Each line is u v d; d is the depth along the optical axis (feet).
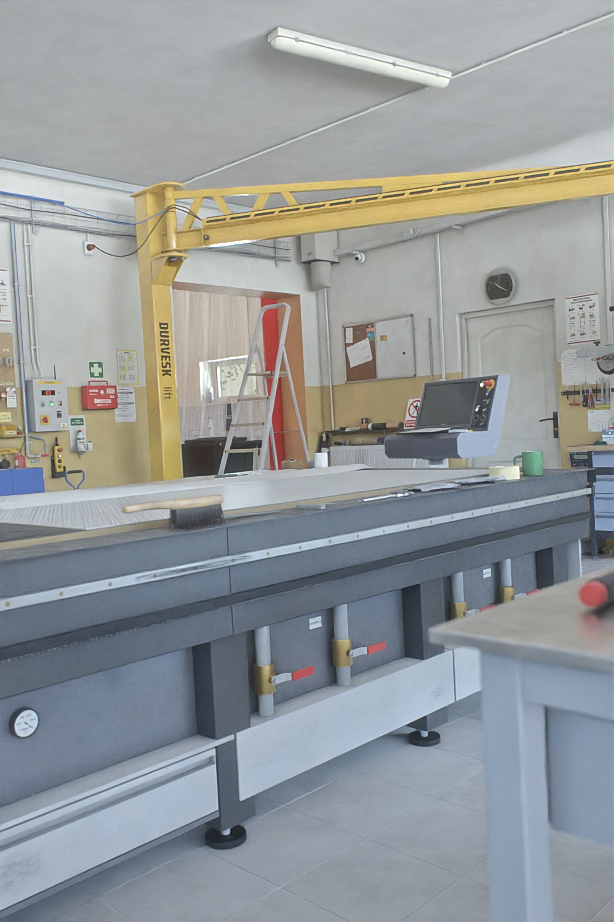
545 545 10.871
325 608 7.937
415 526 8.811
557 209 22.859
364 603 8.826
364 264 27.688
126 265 23.800
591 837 2.431
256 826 7.616
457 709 10.413
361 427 27.642
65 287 22.444
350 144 21.371
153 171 22.691
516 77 17.720
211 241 21.374
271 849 7.182
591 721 2.406
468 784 8.255
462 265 25.075
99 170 22.363
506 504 10.076
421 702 9.059
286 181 24.259
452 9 14.643
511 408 24.606
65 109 18.133
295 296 28.869
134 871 6.941
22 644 5.720
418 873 6.675
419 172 24.080
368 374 27.848
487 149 22.352
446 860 6.849
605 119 20.549
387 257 27.007
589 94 18.883
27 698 6.154
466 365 25.449
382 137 20.978
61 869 6.039
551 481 10.993
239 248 26.642
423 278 26.088
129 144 20.506
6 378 21.198
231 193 21.052
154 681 6.945
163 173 22.911
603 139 21.634
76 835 6.126
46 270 22.058
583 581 2.977
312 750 7.870
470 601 10.218
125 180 23.351
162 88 17.311
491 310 24.713
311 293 29.108
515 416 24.532
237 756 7.229
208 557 6.947
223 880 6.726
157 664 6.968
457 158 22.982
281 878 6.708
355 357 28.168
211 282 25.976
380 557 8.515
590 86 18.424
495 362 24.870
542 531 10.819
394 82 17.639
